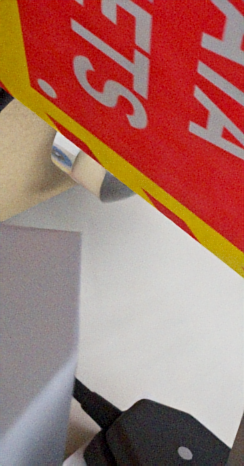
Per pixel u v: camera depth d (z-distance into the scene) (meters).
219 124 0.264
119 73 0.284
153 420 0.361
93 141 0.343
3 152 0.445
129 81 0.283
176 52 0.249
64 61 0.306
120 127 0.316
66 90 0.324
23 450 0.082
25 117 0.438
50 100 0.342
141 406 0.363
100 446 0.355
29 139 0.459
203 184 0.304
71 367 0.088
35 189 0.511
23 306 0.094
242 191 0.287
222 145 0.272
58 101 0.337
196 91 0.258
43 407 0.083
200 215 0.326
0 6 0.307
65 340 0.090
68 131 0.354
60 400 0.088
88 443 0.370
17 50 0.327
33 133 0.458
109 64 0.284
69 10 0.274
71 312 0.094
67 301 0.096
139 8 0.244
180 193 0.323
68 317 0.094
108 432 0.354
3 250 0.104
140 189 0.347
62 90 0.326
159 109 0.284
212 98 0.255
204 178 0.299
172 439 0.357
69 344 0.089
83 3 0.264
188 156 0.295
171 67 0.257
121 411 0.366
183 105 0.270
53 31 0.293
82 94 0.317
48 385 0.084
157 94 0.277
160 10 0.238
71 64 0.304
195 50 0.241
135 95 0.288
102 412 0.363
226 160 0.278
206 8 0.222
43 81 0.332
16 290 0.097
